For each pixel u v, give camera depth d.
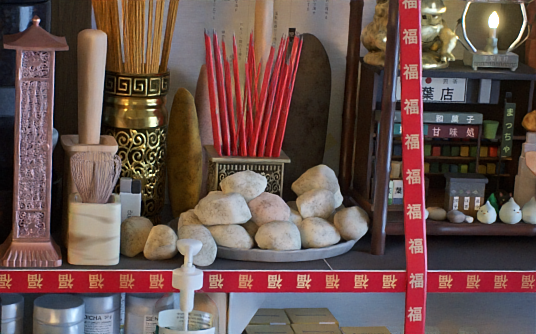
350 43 1.927
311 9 1.962
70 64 1.904
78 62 1.726
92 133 1.740
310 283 1.726
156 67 1.779
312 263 1.750
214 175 1.798
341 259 1.773
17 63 1.634
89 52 1.715
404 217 1.744
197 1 1.934
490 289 1.769
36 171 1.665
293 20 1.961
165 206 1.968
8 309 1.776
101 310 1.827
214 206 1.725
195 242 1.638
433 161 1.951
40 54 1.637
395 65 1.751
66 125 1.916
